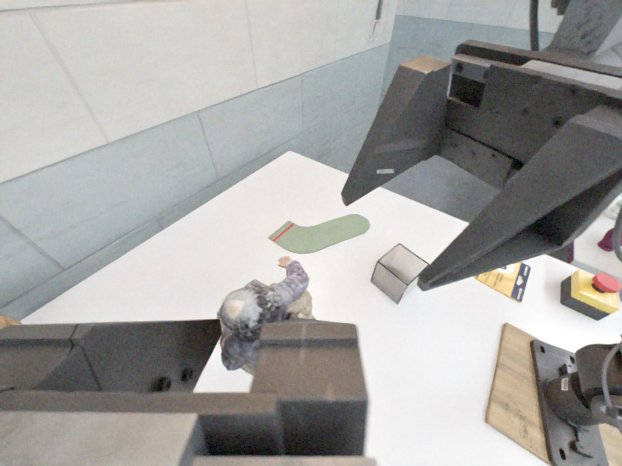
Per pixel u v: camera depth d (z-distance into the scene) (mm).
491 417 389
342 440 54
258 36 719
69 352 61
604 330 500
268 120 897
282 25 767
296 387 52
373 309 522
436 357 459
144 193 654
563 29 130
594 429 372
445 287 562
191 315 504
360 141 1639
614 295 495
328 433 53
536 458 365
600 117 96
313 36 892
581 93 105
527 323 507
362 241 651
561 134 98
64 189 516
